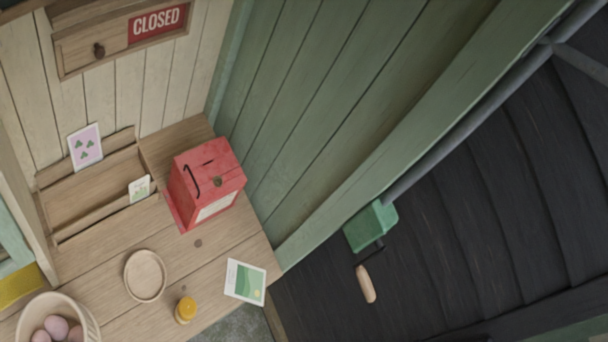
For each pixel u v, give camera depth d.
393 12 0.403
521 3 0.154
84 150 1.003
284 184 0.954
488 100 0.278
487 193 0.479
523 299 0.417
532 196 0.346
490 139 0.427
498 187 0.437
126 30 0.704
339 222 0.729
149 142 1.154
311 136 0.767
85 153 1.014
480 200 0.505
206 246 1.072
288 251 0.992
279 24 0.708
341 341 1.266
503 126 0.382
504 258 0.462
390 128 0.521
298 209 0.928
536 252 0.359
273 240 1.120
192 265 1.055
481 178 0.487
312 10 0.591
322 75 0.650
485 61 0.248
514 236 0.417
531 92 0.280
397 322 0.922
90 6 0.555
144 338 0.996
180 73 0.959
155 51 0.833
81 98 0.853
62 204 1.071
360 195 0.632
